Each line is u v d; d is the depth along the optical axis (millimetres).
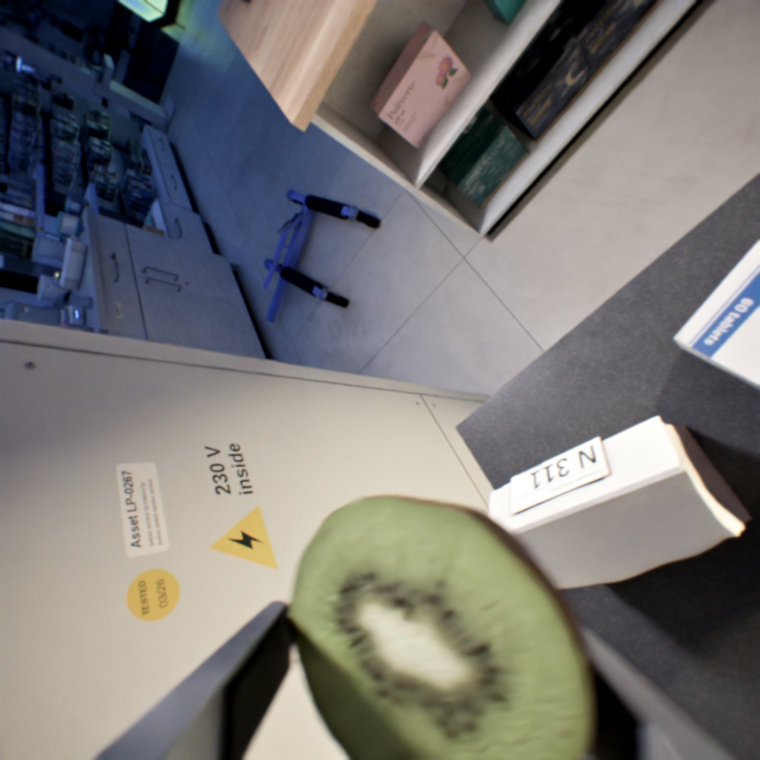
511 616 66
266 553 416
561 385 390
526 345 1360
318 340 2129
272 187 2604
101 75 3677
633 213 1180
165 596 336
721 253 317
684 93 1122
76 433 378
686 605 311
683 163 1108
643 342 347
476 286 1513
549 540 266
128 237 2234
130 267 2085
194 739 56
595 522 249
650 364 342
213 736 61
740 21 1053
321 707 83
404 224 1792
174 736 52
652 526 240
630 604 335
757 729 279
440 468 731
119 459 386
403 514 80
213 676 65
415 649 74
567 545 264
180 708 57
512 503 290
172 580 346
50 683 264
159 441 424
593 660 74
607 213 1228
